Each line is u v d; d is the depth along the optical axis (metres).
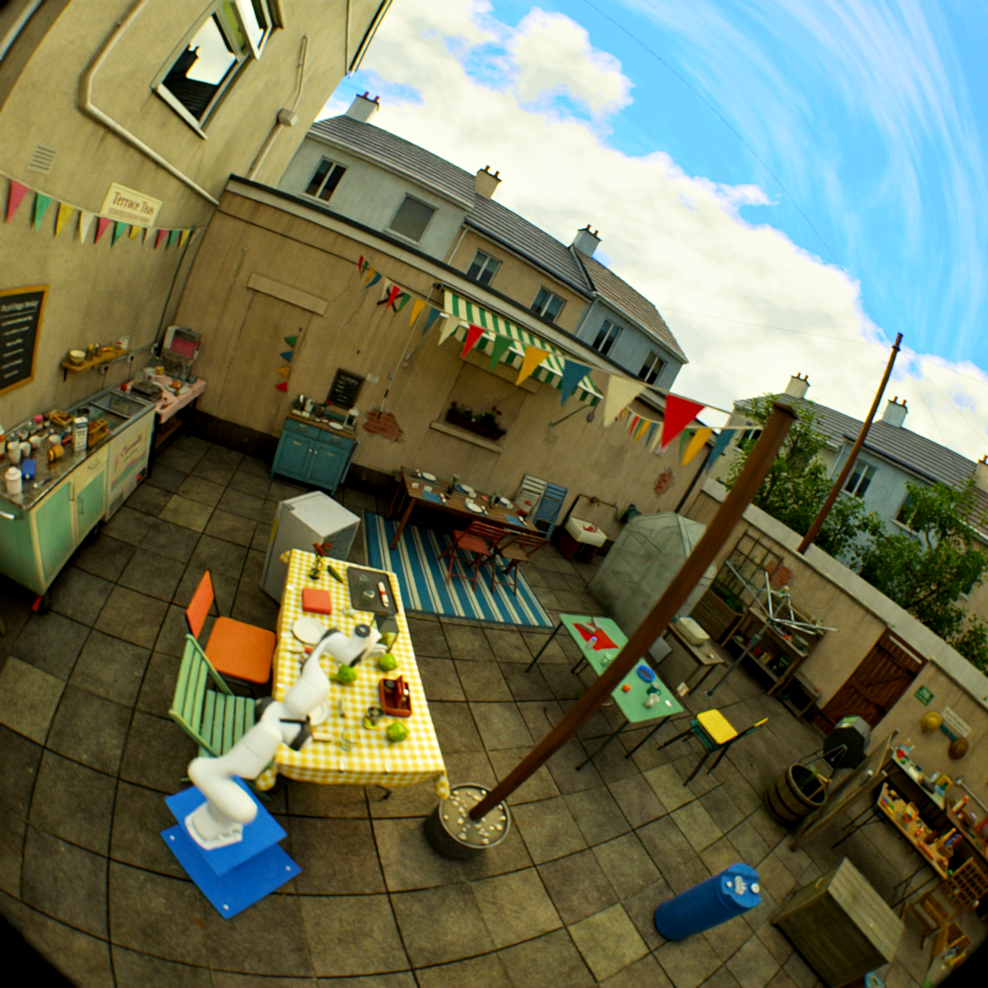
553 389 5.729
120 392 2.529
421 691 1.887
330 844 1.324
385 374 4.819
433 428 5.337
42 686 0.934
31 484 1.146
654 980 0.831
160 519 2.713
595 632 3.306
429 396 5.139
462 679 3.048
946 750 2.189
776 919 1.152
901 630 4.873
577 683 3.627
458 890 1.336
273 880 0.968
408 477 4.578
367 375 4.742
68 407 1.910
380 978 0.682
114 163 1.258
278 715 0.984
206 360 3.900
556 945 1.091
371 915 1.022
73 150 0.826
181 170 2.121
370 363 4.695
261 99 2.583
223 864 0.650
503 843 1.737
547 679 3.510
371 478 5.304
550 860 1.698
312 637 1.843
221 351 3.938
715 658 4.001
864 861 1.610
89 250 1.494
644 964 0.962
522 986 0.797
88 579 1.731
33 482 1.166
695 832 2.129
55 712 0.902
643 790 2.501
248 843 0.783
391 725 1.516
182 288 3.414
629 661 1.274
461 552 5.119
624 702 2.514
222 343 3.908
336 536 2.744
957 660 3.559
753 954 0.900
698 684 4.108
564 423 6.028
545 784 2.313
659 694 2.672
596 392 5.136
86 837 0.513
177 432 3.994
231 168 3.015
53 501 1.307
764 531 6.352
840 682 4.212
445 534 5.370
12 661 0.854
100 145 1.021
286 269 3.870
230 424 4.312
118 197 1.510
